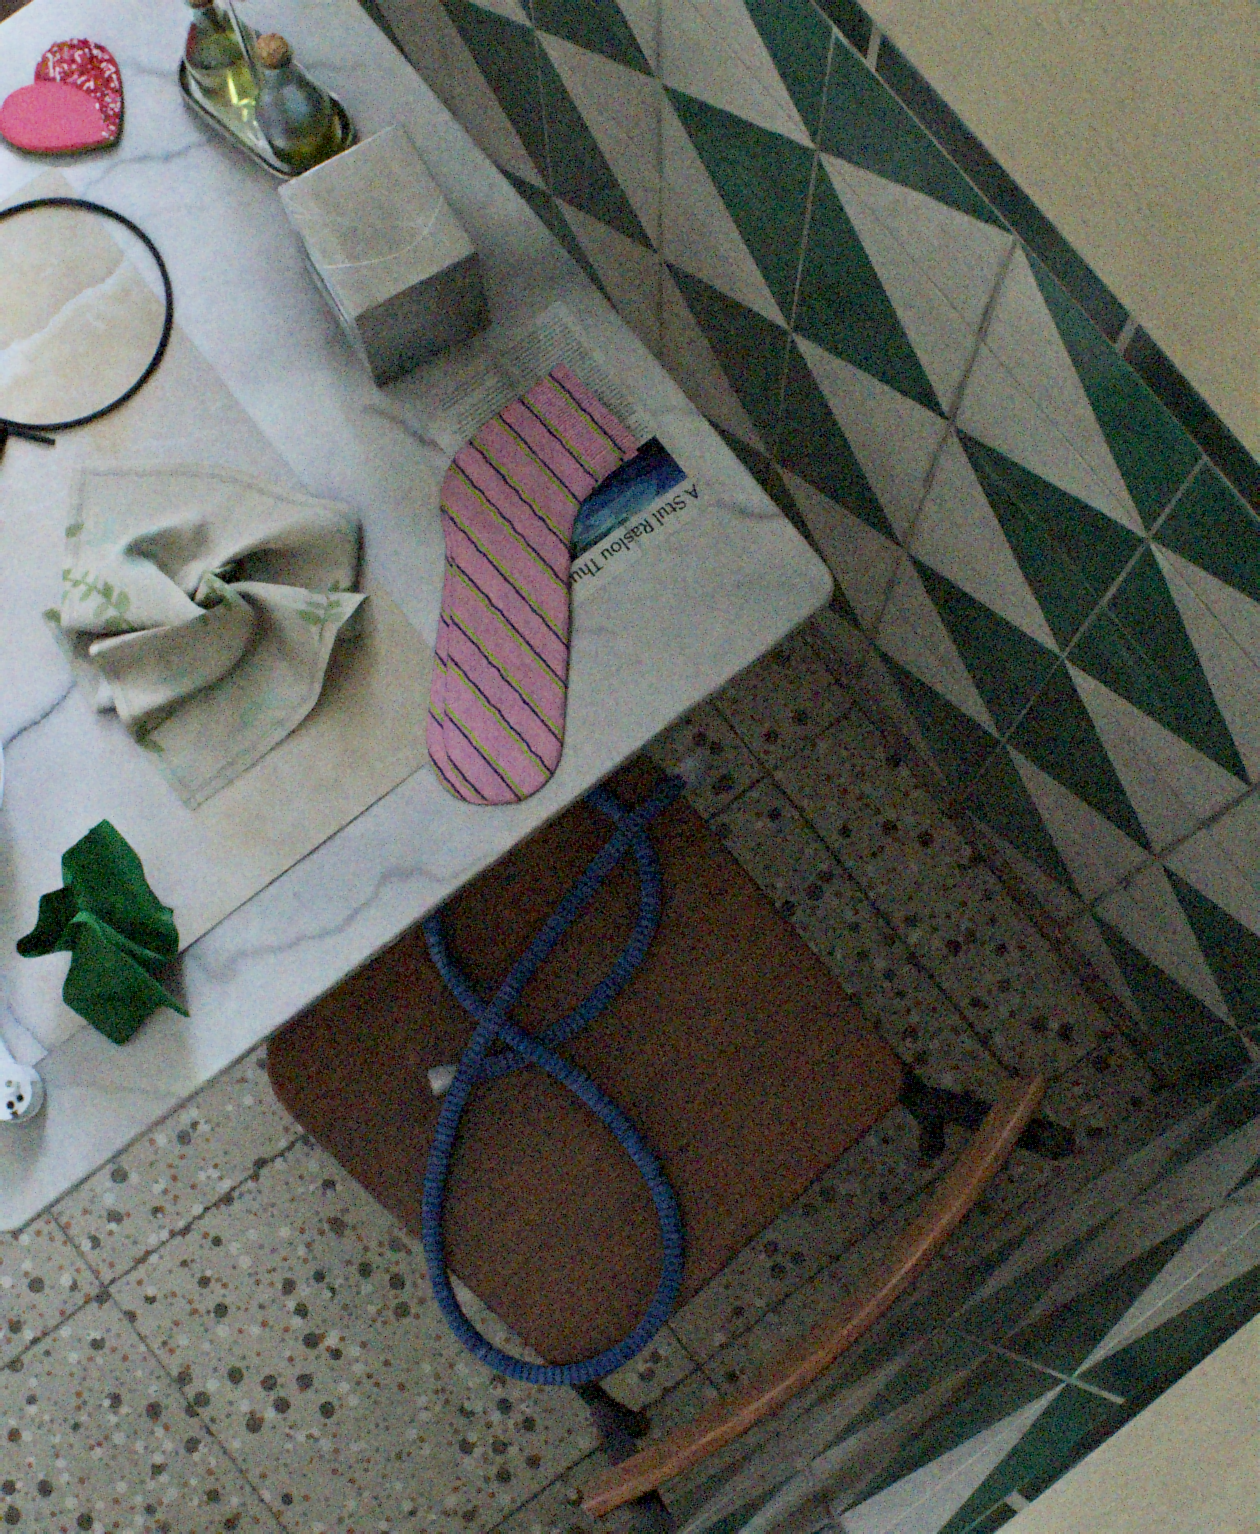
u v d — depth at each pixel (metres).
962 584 1.741
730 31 1.381
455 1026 1.829
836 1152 1.814
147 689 1.565
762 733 2.330
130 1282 2.232
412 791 1.567
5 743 1.570
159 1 1.667
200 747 1.568
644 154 1.704
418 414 1.612
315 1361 2.221
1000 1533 1.053
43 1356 2.219
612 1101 1.800
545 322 1.625
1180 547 1.317
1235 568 1.267
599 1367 1.768
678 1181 1.809
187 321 1.624
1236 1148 1.582
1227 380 1.121
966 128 1.186
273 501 1.596
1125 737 1.643
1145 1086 2.271
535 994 1.834
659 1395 2.218
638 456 1.608
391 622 1.586
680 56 1.489
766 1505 1.650
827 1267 2.240
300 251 1.633
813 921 2.298
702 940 1.842
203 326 1.623
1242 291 1.045
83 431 1.608
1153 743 1.597
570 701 1.578
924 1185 2.255
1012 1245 2.009
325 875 1.557
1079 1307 1.462
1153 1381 1.108
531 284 1.630
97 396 1.613
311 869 1.557
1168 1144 1.862
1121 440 1.287
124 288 1.627
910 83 1.207
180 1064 1.534
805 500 1.979
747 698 2.336
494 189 1.642
